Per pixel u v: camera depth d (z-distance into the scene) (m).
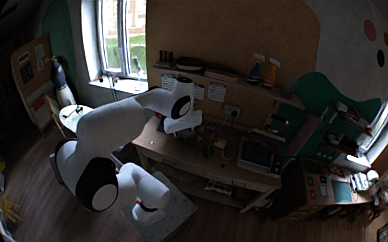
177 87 0.520
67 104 1.455
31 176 1.092
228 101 1.225
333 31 0.527
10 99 1.555
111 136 0.254
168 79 1.260
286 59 0.839
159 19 0.916
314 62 0.754
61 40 1.249
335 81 0.746
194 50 1.026
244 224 1.384
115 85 1.548
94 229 1.044
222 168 1.010
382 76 0.382
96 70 1.630
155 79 1.302
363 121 0.632
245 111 1.233
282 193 1.427
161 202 0.460
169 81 1.270
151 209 0.616
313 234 1.113
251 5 0.684
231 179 1.034
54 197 1.100
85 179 0.183
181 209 0.756
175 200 0.796
